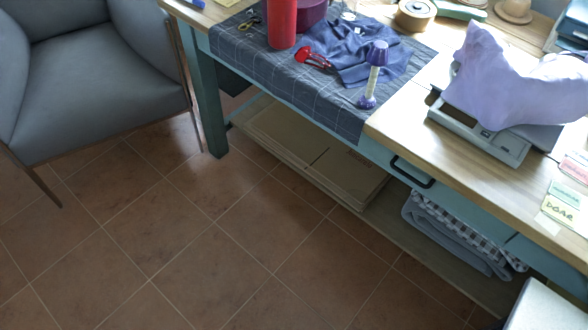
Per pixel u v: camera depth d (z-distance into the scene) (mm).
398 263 1457
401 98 870
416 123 824
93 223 1508
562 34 954
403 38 1012
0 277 1353
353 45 967
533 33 1064
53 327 1260
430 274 1434
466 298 1380
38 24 1421
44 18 1415
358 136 851
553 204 706
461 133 793
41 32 1450
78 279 1367
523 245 784
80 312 1296
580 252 649
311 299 1363
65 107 1271
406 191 1441
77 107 1283
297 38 992
